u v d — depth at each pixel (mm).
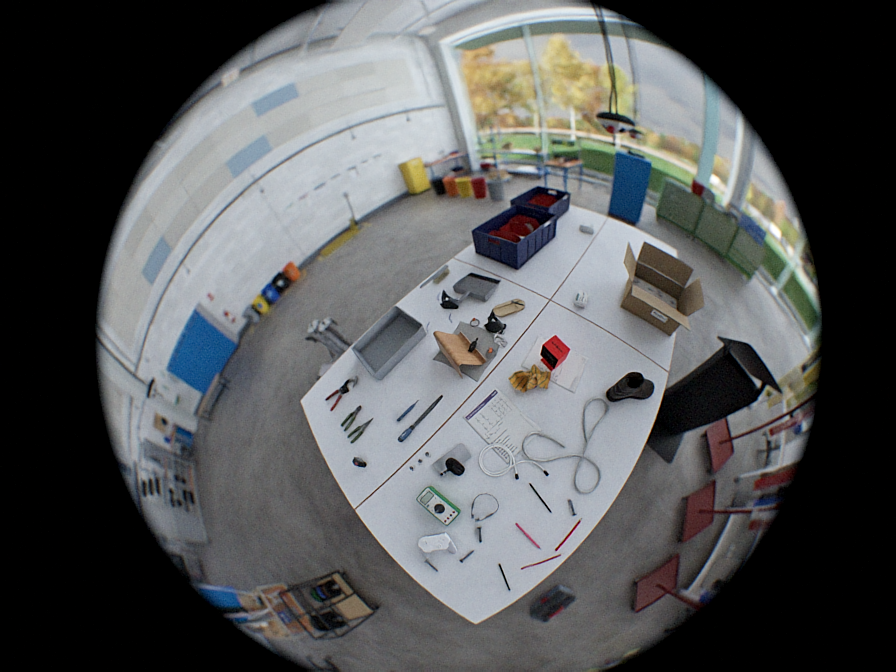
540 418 814
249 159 1753
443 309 1277
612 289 1087
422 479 767
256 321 3883
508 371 968
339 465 852
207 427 2362
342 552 1078
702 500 518
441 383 1009
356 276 3421
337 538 1172
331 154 3324
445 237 3436
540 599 625
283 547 1007
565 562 815
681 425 962
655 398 688
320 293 3489
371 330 1212
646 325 898
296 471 1630
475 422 870
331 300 3212
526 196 1716
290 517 1282
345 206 4618
